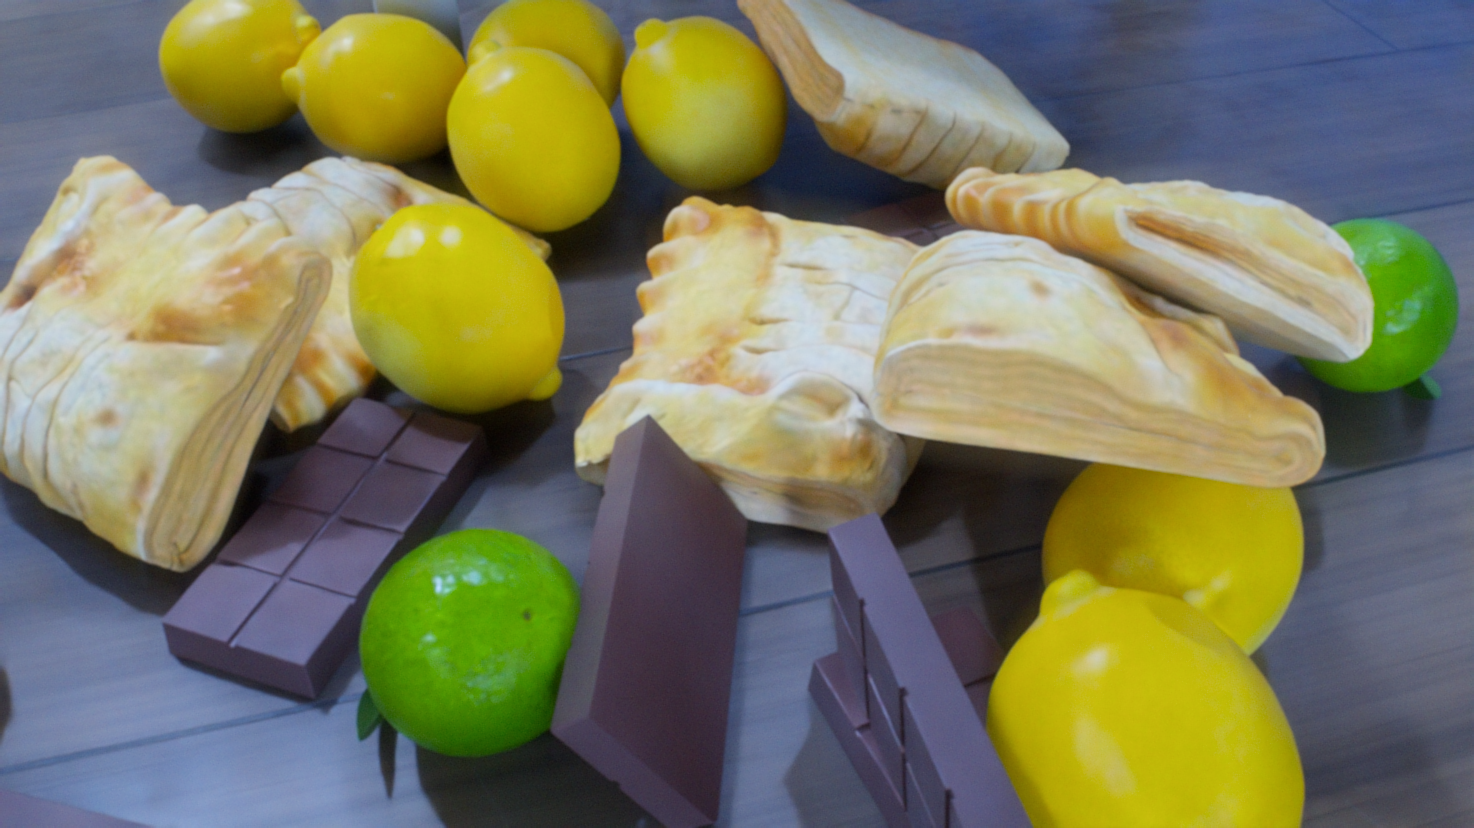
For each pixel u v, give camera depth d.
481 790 0.316
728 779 0.317
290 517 0.371
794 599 0.361
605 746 0.285
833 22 0.499
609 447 0.379
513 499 0.393
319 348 0.419
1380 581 0.362
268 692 0.339
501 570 0.298
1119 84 0.594
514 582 0.297
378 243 0.390
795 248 0.415
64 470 0.352
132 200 0.394
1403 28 0.639
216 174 0.545
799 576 0.368
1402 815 0.305
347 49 0.503
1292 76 0.599
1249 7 0.659
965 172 0.429
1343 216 0.507
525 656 0.293
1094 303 0.304
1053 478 0.396
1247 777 0.240
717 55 0.481
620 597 0.306
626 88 0.495
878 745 0.309
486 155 0.467
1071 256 0.383
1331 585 0.361
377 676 0.297
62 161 0.557
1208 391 0.284
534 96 0.463
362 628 0.305
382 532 0.367
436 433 0.398
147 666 0.346
